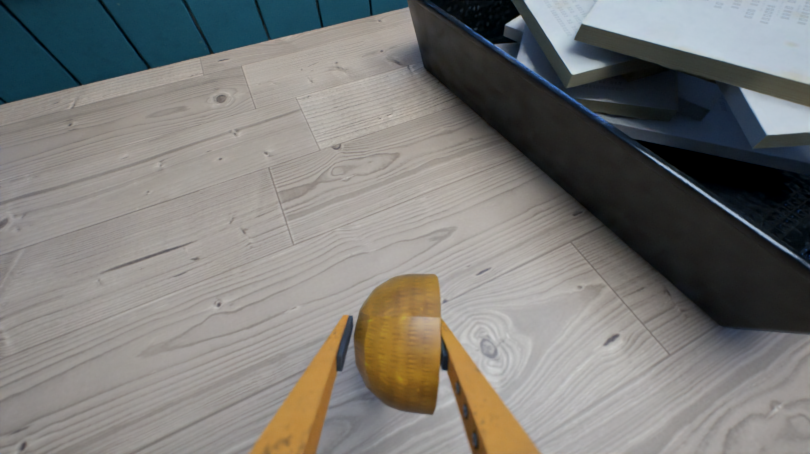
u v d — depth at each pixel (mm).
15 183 263
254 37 536
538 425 165
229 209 245
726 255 160
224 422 168
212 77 341
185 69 351
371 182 257
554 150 230
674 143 252
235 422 168
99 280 214
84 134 295
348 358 185
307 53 365
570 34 239
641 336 189
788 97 177
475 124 294
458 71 284
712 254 166
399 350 106
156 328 196
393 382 107
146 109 313
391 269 215
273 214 242
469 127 292
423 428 165
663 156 266
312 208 244
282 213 242
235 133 292
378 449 161
